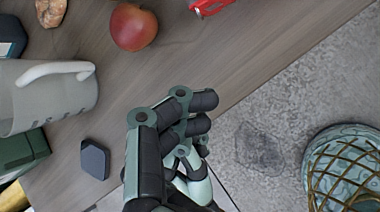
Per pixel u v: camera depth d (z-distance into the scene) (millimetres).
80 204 550
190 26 342
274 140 1164
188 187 210
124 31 317
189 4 279
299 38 278
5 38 491
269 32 293
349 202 557
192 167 200
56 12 445
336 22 256
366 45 916
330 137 907
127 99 421
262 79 307
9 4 568
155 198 86
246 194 1281
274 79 1119
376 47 900
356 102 967
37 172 627
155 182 90
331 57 987
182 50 355
